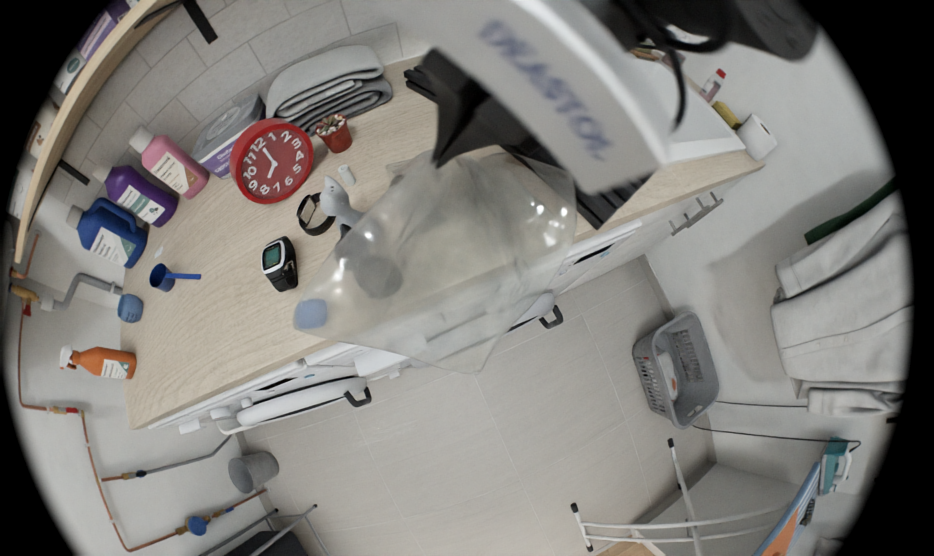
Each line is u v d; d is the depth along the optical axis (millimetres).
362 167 360
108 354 221
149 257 364
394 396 1137
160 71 152
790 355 315
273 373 340
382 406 1127
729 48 243
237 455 973
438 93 103
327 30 308
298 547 725
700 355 921
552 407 1093
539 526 944
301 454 1072
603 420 1060
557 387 1114
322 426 1108
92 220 187
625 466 989
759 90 246
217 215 365
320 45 335
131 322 326
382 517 987
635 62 449
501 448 1060
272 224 346
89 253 276
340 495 1018
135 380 291
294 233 338
